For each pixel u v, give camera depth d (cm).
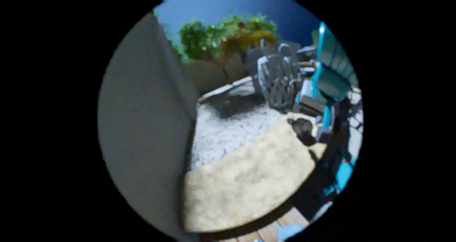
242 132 49.8
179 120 66.9
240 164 28.3
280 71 39.5
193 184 24.7
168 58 64.7
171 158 32.5
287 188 13.6
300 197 31.2
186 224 8.2
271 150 28.1
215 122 77.3
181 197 18.9
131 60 14.6
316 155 15.7
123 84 12.2
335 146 40.5
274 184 16.7
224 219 10.9
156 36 41.3
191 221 9.8
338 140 40.9
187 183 25.4
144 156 16.8
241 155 32.0
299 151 21.3
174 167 30.5
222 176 25.8
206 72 419.2
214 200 17.5
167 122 45.4
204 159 39.9
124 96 13.3
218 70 438.3
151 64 37.7
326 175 28.6
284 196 12.0
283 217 8.9
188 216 11.5
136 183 7.5
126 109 14.2
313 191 27.1
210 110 117.4
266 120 50.3
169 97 62.5
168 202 13.0
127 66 12.7
